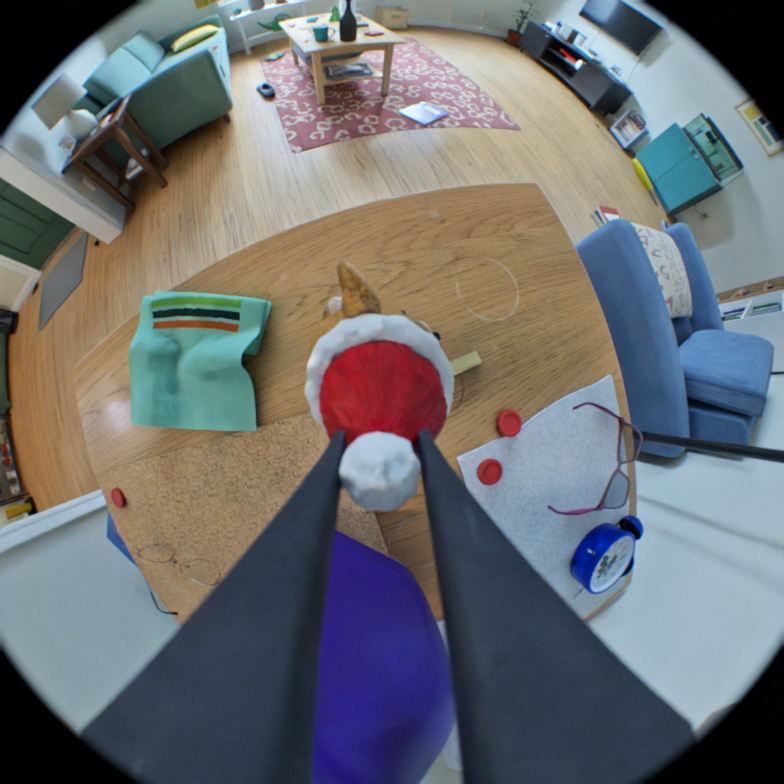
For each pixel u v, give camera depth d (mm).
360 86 981
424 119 1005
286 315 259
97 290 850
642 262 487
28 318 733
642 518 475
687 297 571
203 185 914
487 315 278
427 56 1029
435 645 150
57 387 810
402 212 270
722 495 307
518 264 283
